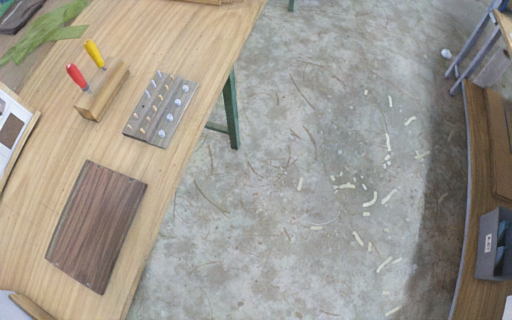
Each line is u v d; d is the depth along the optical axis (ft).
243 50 6.185
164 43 2.932
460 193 4.689
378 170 4.973
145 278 4.359
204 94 2.628
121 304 1.911
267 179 4.987
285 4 6.858
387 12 6.807
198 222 4.728
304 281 4.281
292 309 4.107
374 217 4.635
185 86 2.595
